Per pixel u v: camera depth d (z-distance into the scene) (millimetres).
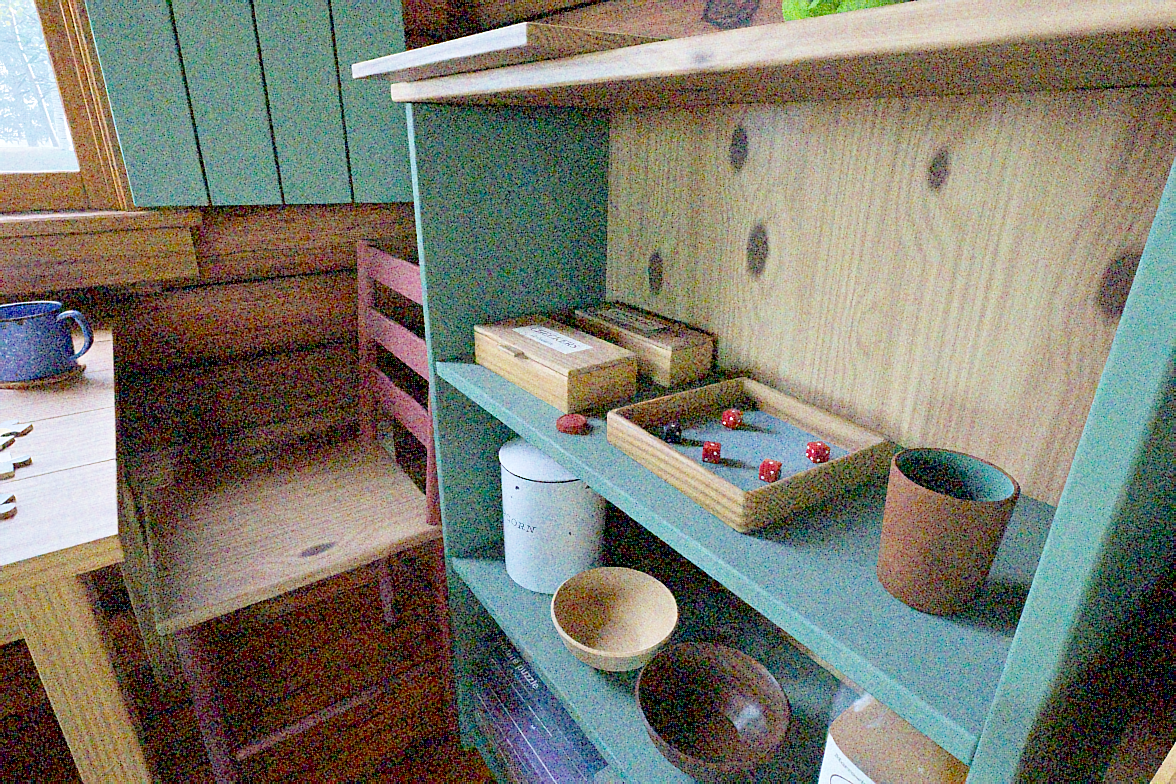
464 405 903
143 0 924
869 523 504
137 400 1169
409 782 1074
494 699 993
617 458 602
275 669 1297
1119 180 453
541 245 894
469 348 879
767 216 709
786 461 583
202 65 969
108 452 626
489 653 1037
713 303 804
